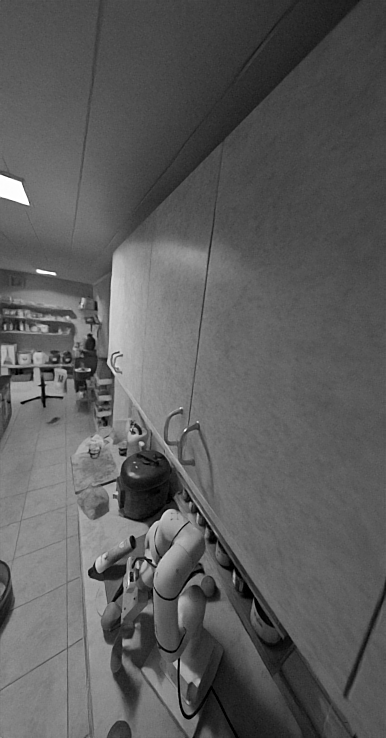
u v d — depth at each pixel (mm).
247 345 358
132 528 1127
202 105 505
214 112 518
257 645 633
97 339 4609
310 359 266
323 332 253
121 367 1154
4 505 1923
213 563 831
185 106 512
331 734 562
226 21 358
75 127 614
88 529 1094
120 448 1631
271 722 624
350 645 228
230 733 599
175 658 549
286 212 295
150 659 698
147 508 1170
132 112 545
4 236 1882
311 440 265
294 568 284
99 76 469
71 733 945
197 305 493
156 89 481
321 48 255
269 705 651
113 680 661
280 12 340
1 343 4670
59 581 1450
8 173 889
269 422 319
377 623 209
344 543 233
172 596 531
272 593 314
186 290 538
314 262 262
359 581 222
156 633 561
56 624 1256
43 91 519
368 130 216
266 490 324
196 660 661
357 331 223
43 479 2251
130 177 815
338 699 238
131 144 651
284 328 298
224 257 410
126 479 1145
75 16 376
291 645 625
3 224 1558
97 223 1315
